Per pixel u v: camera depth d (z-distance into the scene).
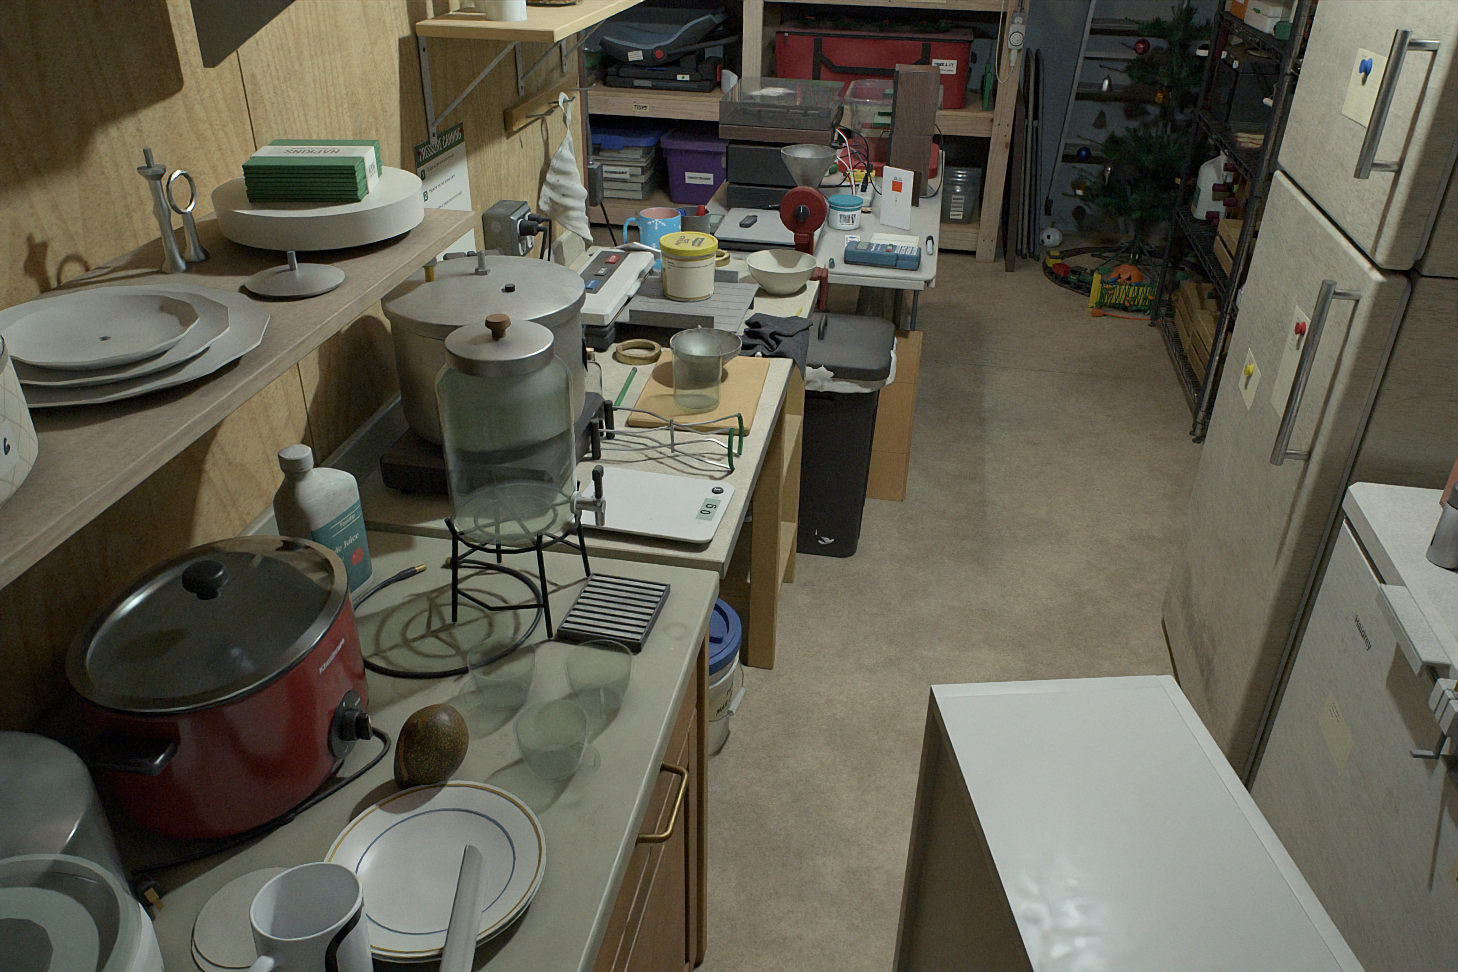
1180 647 2.682
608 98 5.434
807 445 3.000
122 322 0.972
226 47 1.225
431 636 1.389
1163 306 4.735
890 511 3.403
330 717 1.138
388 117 1.713
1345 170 1.937
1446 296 1.754
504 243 2.129
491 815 1.112
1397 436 1.878
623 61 5.684
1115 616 2.958
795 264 2.524
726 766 2.449
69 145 1.088
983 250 5.435
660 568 1.529
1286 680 2.152
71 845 1.093
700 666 1.674
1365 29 1.914
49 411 0.854
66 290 1.077
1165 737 1.456
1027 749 1.432
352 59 1.591
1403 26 1.755
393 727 1.246
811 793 2.385
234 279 1.113
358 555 1.436
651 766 1.204
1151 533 3.323
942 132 5.235
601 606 1.430
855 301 4.964
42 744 1.109
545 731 1.246
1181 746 1.442
